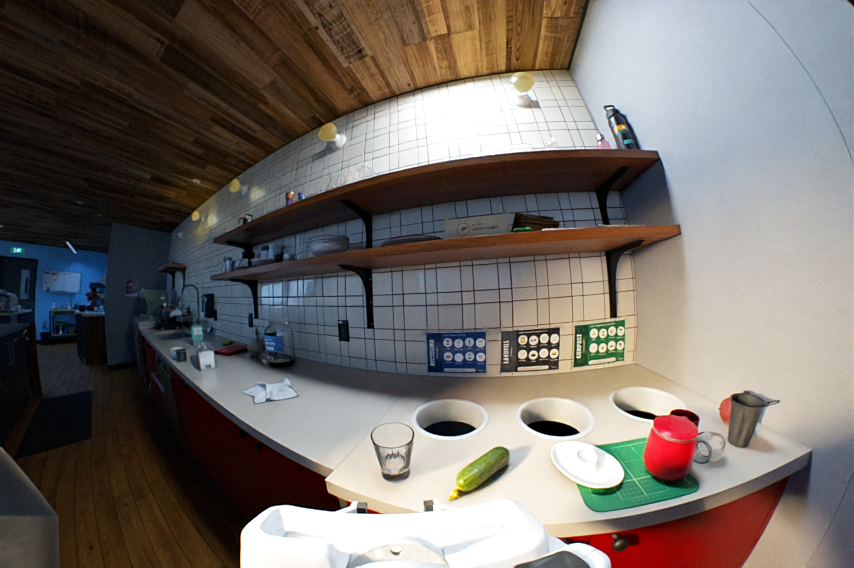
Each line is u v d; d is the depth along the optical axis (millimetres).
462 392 734
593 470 235
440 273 968
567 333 763
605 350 691
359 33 683
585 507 181
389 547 63
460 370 901
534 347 805
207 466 667
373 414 601
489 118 933
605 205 707
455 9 574
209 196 1947
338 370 1017
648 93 371
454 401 673
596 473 229
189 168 1355
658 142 409
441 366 930
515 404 585
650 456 187
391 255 723
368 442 454
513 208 878
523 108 875
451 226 746
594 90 651
